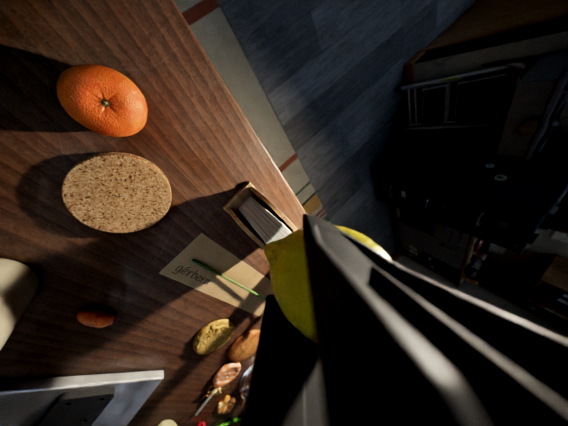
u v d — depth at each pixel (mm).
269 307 107
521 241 1141
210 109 245
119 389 307
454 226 1456
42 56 164
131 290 276
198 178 269
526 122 966
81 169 194
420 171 1430
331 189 1557
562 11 972
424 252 2287
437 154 1459
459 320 52
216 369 447
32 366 245
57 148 188
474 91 1234
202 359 409
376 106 1479
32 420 254
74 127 189
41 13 156
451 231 1727
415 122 1643
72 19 165
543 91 873
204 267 320
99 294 256
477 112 1305
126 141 213
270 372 82
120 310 279
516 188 1052
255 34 875
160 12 191
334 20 1049
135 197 227
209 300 360
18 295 182
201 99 236
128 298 278
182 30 204
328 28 1047
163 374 354
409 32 1378
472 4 1650
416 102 1600
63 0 159
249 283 400
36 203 194
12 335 223
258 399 74
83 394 271
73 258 227
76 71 149
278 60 970
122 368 315
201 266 318
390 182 1656
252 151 297
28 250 204
